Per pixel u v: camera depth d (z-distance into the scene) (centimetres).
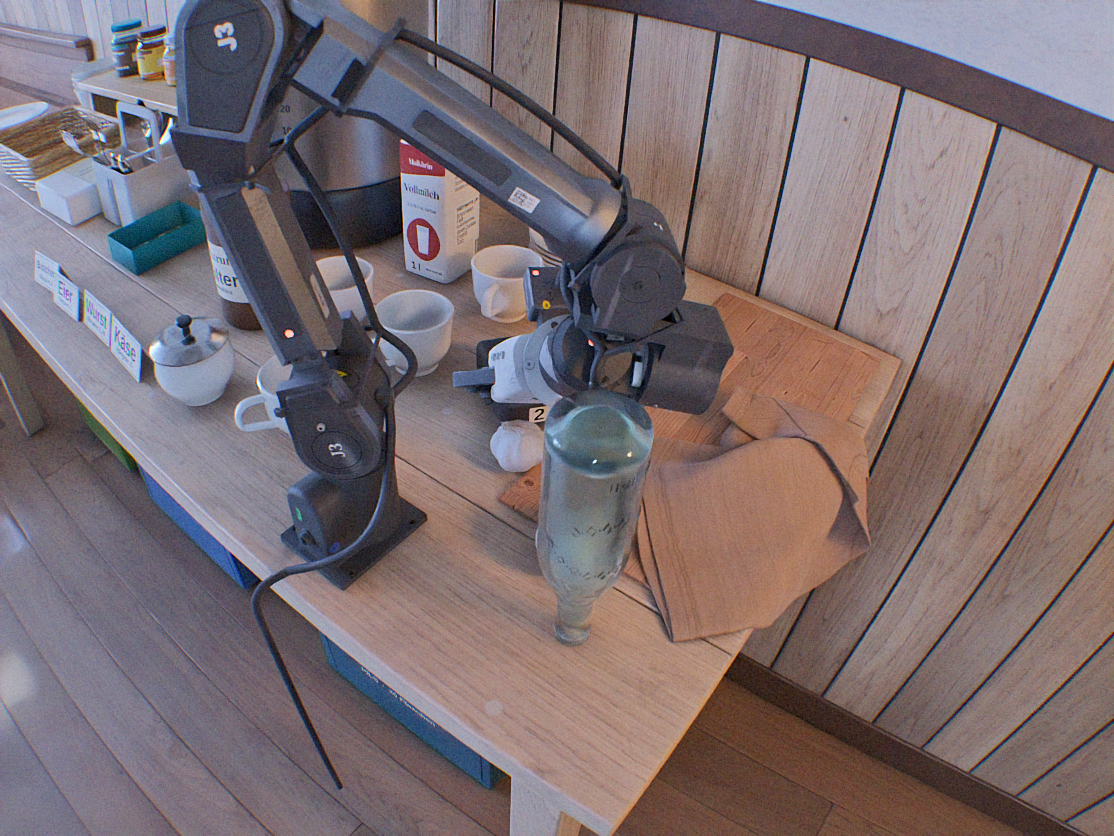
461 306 87.3
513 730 48.3
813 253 86.4
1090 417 72.9
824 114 76.1
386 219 95.8
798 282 89.7
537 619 55.5
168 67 119.6
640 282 43.9
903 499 96.0
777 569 59.3
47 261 86.1
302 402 47.4
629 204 43.5
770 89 78.3
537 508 63.6
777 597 58.3
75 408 185.8
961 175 69.9
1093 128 57.4
